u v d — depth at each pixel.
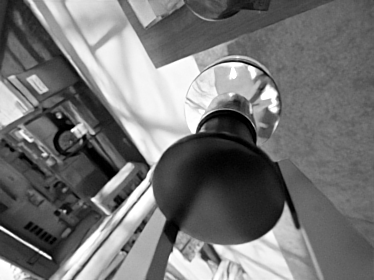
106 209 2.777
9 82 2.068
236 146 0.066
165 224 0.090
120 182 3.115
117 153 3.791
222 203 0.074
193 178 0.073
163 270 0.080
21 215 3.906
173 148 0.072
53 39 2.274
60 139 3.875
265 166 0.066
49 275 2.964
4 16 2.537
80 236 4.210
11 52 3.295
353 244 0.053
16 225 3.851
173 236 0.090
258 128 0.176
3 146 3.717
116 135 3.190
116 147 3.590
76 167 4.032
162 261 0.081
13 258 2.586
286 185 0.082
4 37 3.023
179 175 0.074
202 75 0.175
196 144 0.069
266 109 0.169
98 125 3.059
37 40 2.514
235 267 4.369
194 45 0.515
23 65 3.386
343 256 0.052
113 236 2.318
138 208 2.543
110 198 2.875
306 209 0.068
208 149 0.068
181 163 0.072
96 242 2.211
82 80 2.559
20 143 2.394
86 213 4.795
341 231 0.057
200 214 0.079
